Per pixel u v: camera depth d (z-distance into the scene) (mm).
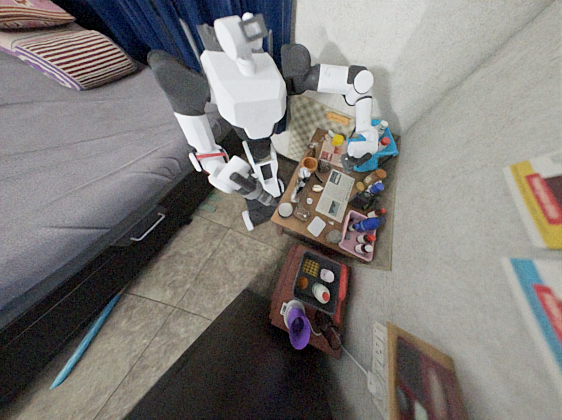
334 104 1118
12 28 1028
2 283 713
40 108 973
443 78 838
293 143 1621
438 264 527
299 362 680
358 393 664
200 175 1285
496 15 682
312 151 1075
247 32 446
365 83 610
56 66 961
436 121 849
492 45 732
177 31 1024
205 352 519
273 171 987
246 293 1195
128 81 1168
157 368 1087
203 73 513
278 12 759
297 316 684
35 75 1054
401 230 729
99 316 1119
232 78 502
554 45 559
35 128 922
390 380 394
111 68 1094
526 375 348
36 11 1015
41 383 1042
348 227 892
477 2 670
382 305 675
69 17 1071
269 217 1424
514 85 589
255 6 847
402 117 1037
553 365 316
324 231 892
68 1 1274
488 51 746
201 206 1509
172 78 455
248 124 618
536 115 493
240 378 486
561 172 391
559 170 394
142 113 1076
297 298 750
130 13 1054
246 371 515
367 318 731
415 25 738
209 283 1279
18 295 756
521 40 663
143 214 1009
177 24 1009
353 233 918
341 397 745
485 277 425
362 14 759
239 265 1363
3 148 861
